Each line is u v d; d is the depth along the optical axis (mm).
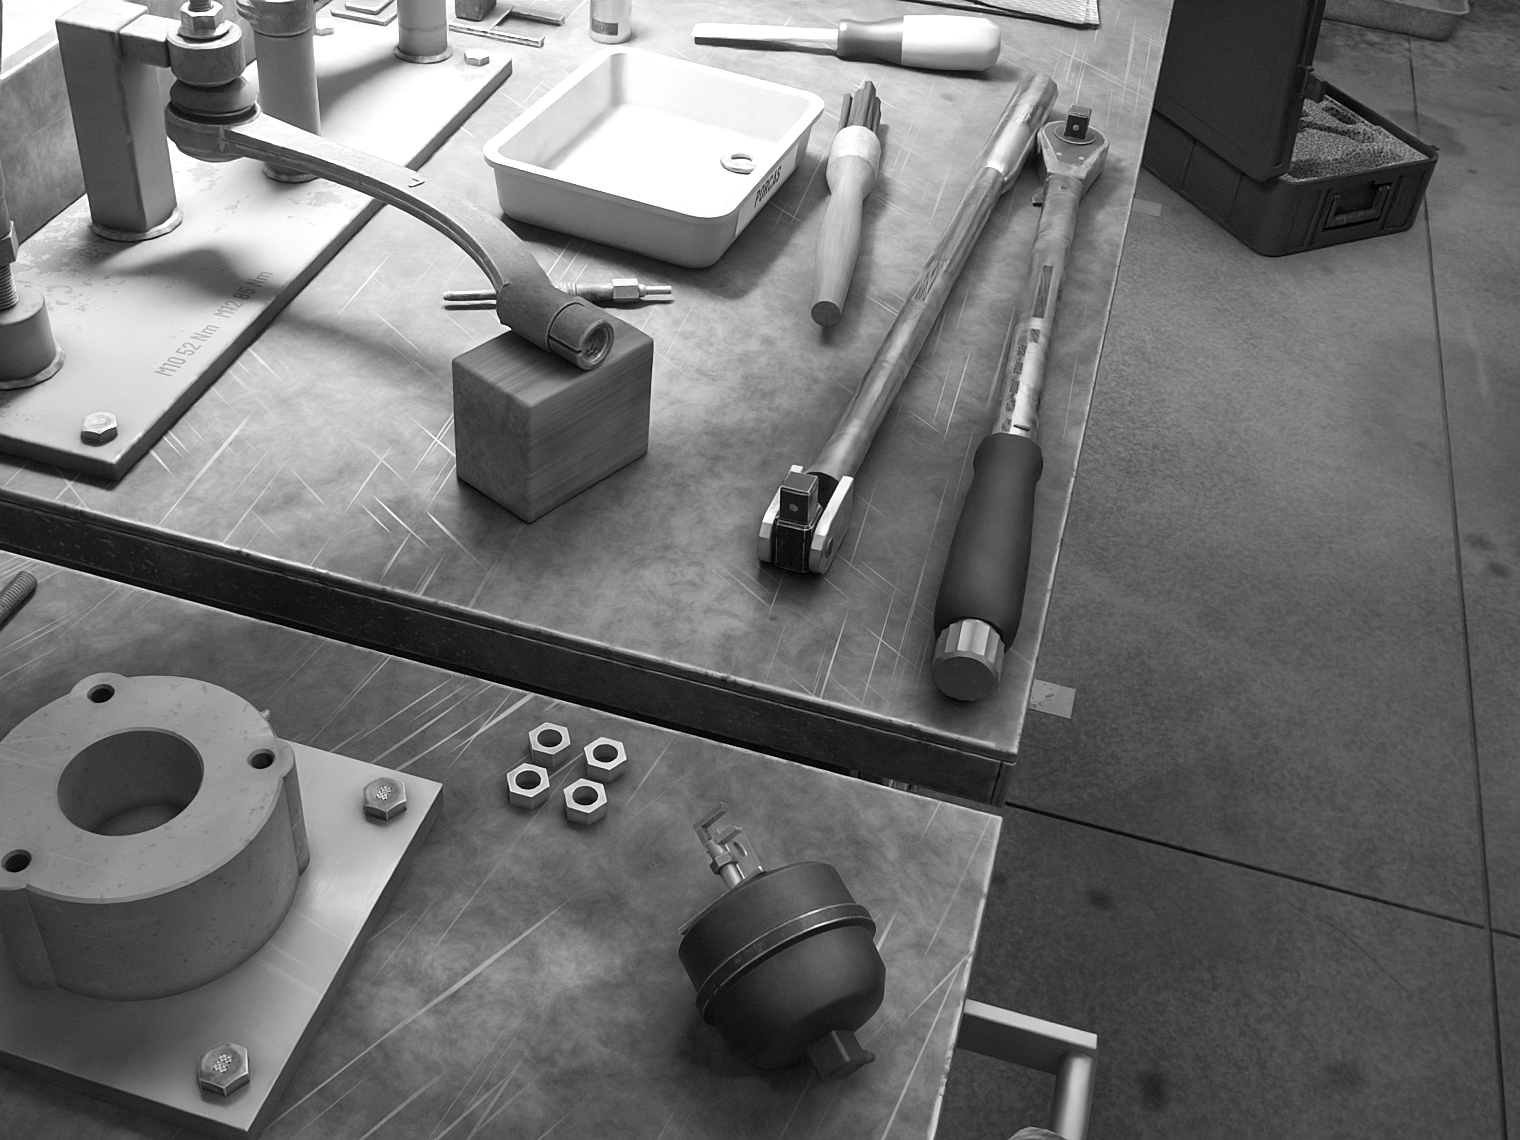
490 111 914
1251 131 2557
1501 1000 1604
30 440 645
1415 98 3263
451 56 941
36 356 669
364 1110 453
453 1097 459
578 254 806
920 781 600
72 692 484
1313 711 1892
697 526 656
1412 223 2809
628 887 519
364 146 850
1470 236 2827
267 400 694
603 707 666
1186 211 2794
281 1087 452
